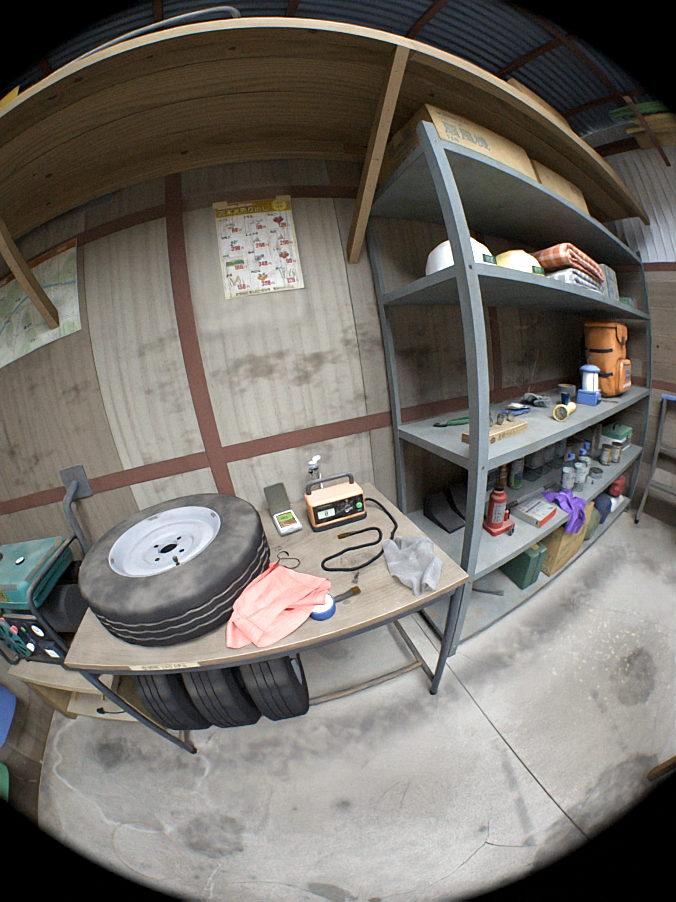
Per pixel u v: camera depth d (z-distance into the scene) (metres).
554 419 0.830
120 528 0.685
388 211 0.784
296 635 0.479
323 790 0.446
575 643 0.705
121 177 0.526
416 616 1.152
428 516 1.100
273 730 0.693
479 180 0.528
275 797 0.416
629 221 0.746
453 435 0.855
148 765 0.450
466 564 0.738
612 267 1.028
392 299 0.824
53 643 0.450
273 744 0.633
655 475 1.072
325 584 0.608
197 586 0.466
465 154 0.418
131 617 0.397
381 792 0.415
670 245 0.533
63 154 0.291
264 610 0.496
